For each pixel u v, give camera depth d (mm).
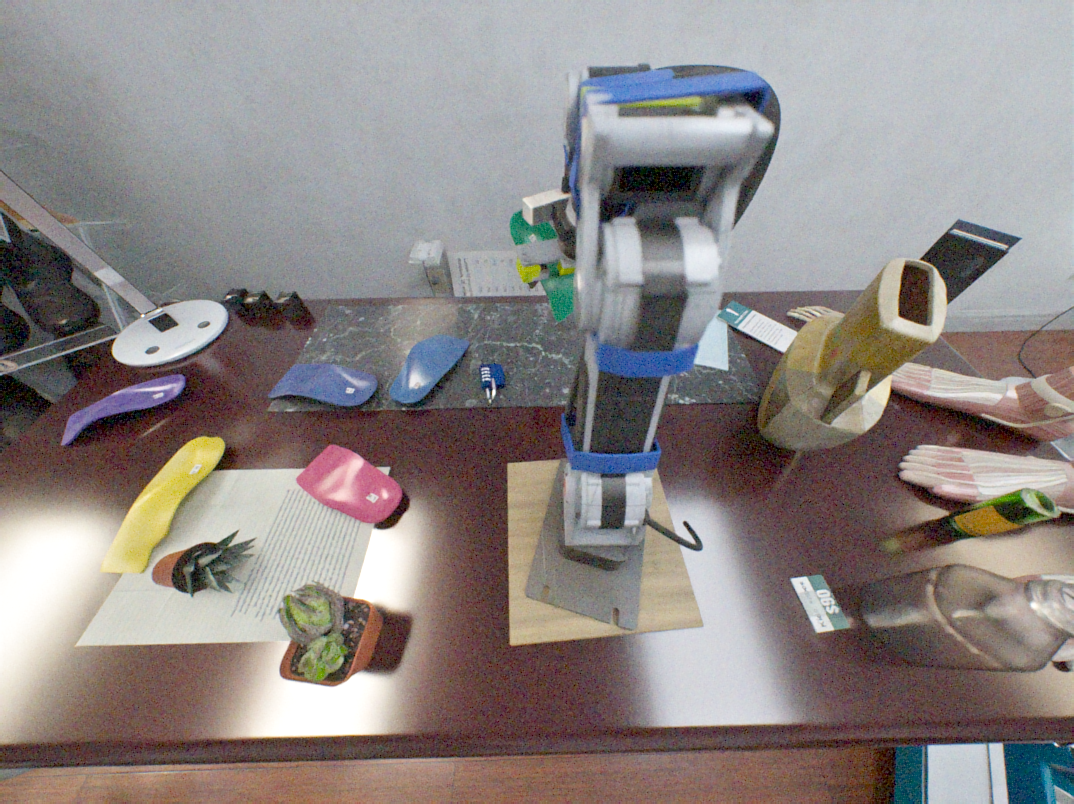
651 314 171
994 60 964
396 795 816
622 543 352
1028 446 516
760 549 430
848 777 829
